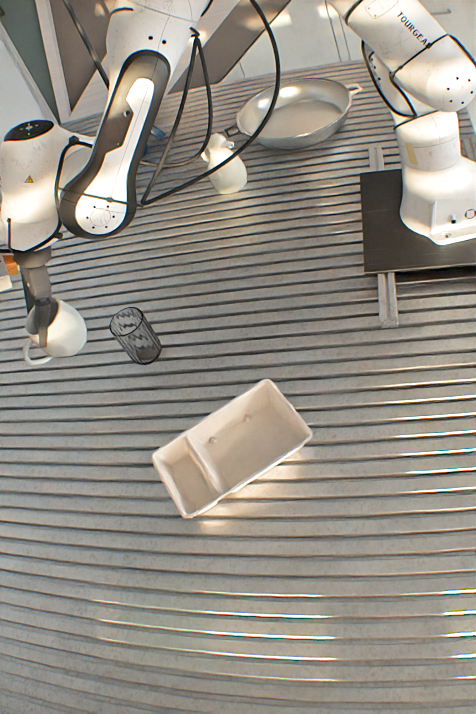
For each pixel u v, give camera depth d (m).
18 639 0.856
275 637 0.764
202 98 1.682
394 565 0.767
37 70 2.170
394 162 1.256
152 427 1.030
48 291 0.854
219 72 2.129
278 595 0.794
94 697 0.778
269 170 1.364
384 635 0.713
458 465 0.822
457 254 1.002
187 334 1.132
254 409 0.981
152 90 0.663
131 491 0.966
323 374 0.989
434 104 0.771
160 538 0.900
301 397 0.975
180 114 0.728
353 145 1.340
